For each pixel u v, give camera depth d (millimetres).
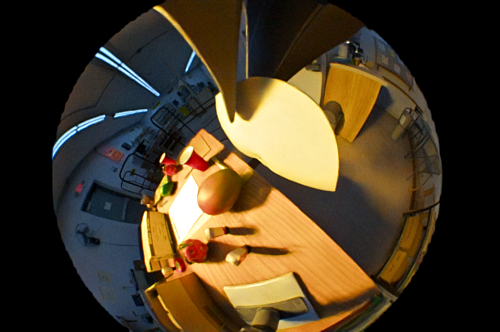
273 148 58
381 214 338
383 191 390
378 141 523
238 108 51
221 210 203
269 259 168
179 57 1249
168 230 336
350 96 392
